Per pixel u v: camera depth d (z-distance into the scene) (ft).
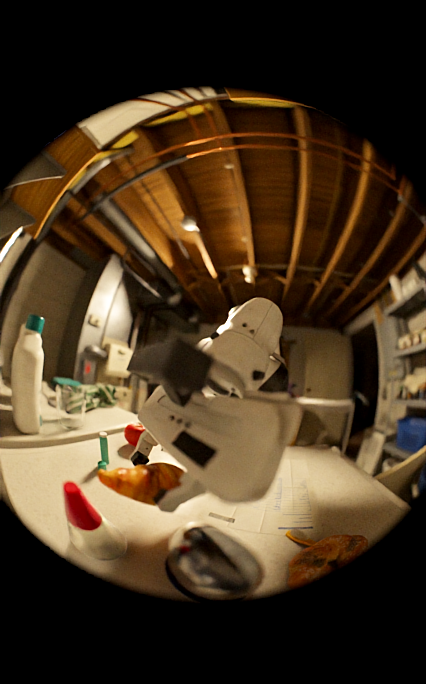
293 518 0.277
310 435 6.193
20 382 0.434
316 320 7.669
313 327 8.072
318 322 7.366
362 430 6.078
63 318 3.717
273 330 0.649
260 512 0.368
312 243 3.345
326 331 7.772
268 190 2.115
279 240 3.672
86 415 1.275
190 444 0.334
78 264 3.824
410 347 1.461
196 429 0.374
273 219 2.969
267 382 0.822
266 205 2.579
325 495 0.357
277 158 1.162
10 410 0.397
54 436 0.598
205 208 2.961
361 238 2.202
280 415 0.315
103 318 3.833
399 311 2.125
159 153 0.920
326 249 3.298
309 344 7.417
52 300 3.145
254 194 2.329
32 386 0.531
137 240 3.519
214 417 0.389
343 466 0.557
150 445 0.512
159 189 2.277
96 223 2.521
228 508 0.416
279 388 0.805
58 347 3.588
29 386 0.505
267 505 0.411
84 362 3.175
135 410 5.330
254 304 0.726
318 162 0.826
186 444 0.340
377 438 2.167
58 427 0.745
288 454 0.963
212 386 0.630
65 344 3.421
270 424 0.270
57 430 0.696
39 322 0.689
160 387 0.692
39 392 0.605
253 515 0.354
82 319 3.298
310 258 3.993
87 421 1.142
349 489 0.307
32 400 0.509
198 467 0.263
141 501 0.237
